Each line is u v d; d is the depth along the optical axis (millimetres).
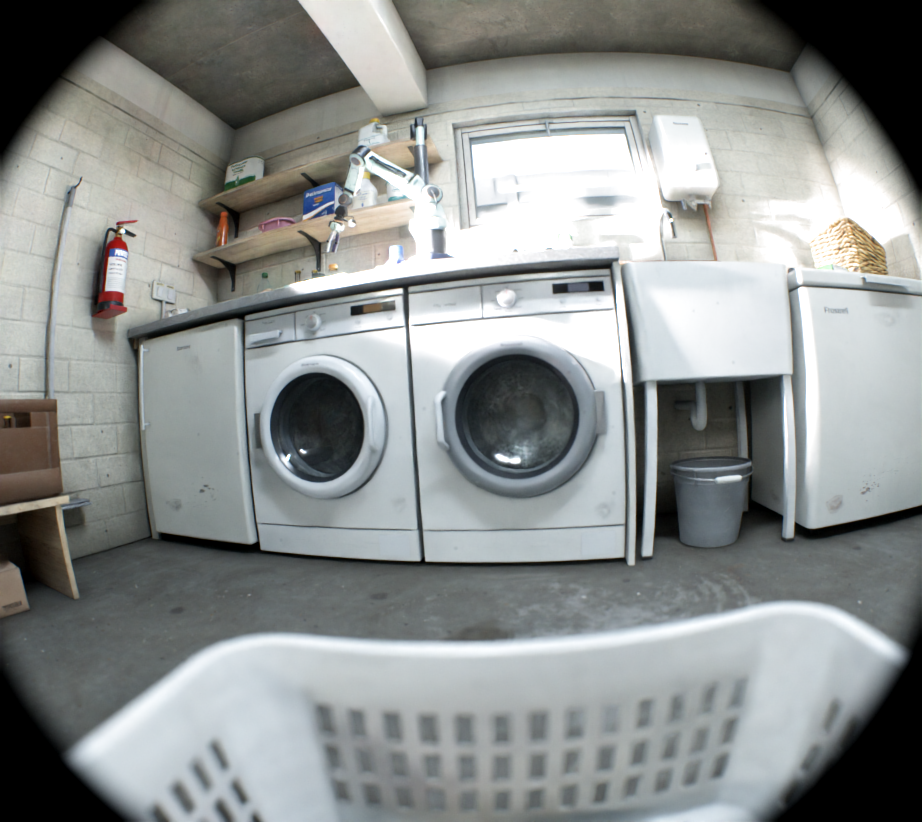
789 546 1080
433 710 358
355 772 360
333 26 1249
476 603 1062
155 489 1588
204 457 1516
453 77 1892
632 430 1201
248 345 1489
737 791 300
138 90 1375
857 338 1009
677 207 1690
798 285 1079
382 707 363
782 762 268
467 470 1285
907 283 905
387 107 1888
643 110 1694
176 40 1278
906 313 943
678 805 318
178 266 1886
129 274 1573
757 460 1510
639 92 1691
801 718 270
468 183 1943
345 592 1162
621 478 1235
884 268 1042
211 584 1172
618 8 1359
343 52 1424
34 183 979
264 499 1491
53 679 510
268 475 1484
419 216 1433
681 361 1182
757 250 1611
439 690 359
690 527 1276
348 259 2025
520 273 1320
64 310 1240
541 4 1402
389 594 1146
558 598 1045
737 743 317
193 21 1197
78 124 1104
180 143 1760
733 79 1559
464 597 1105
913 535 825
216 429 1498
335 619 985
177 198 1817
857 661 223
